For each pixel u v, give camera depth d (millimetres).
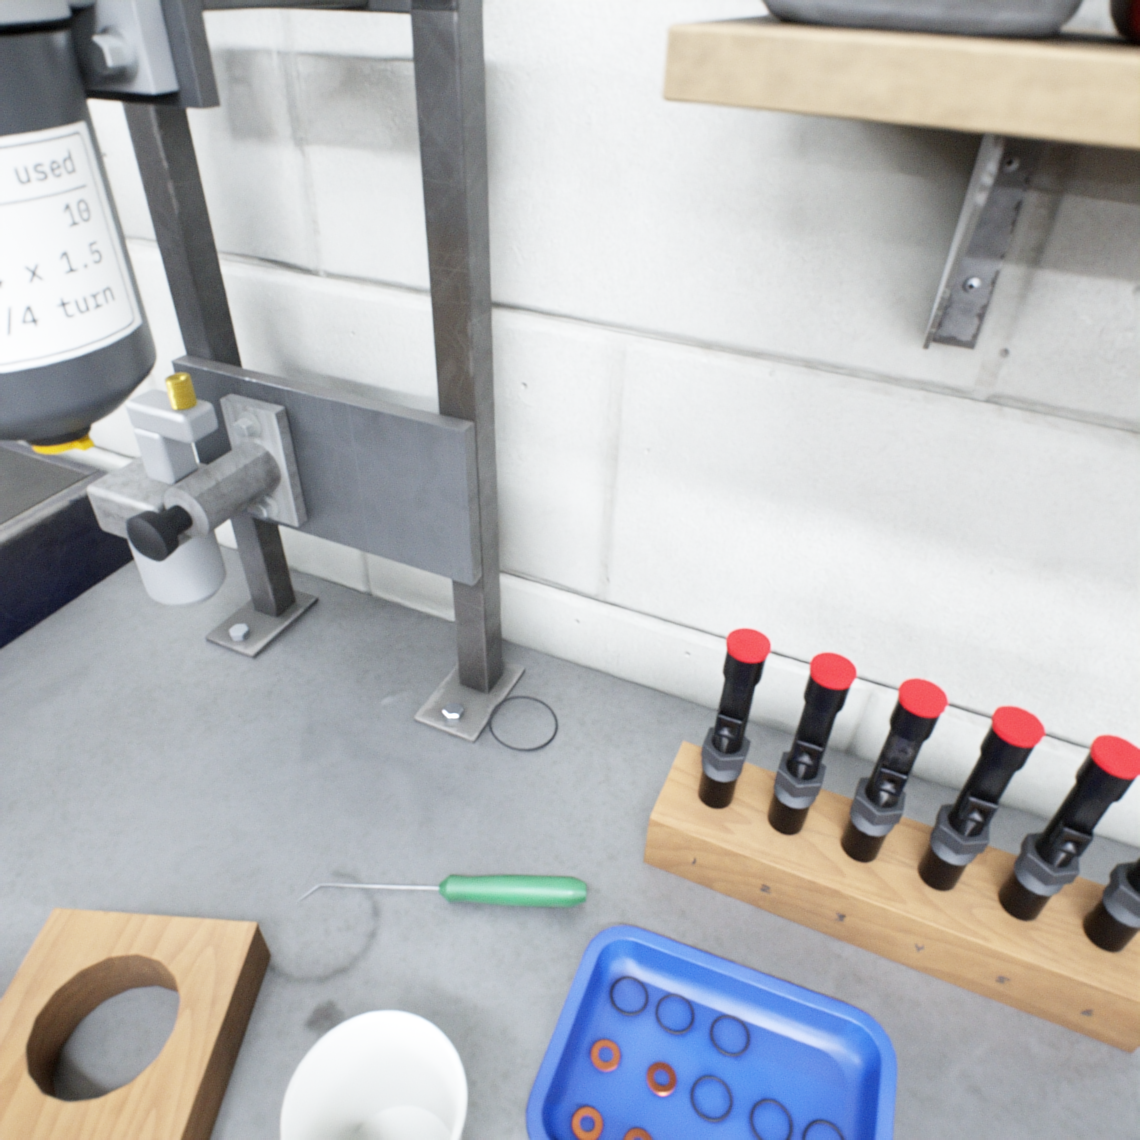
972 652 481
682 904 466
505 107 420
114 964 401
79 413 293
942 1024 414
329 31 435
